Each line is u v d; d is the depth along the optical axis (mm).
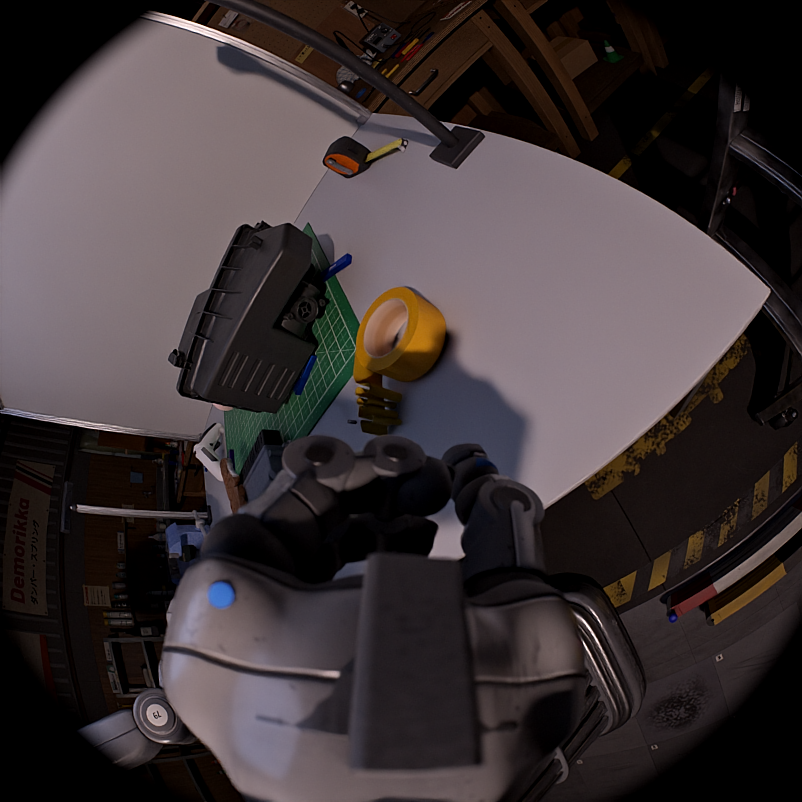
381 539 110
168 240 570
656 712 410
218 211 583
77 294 511
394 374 292
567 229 211
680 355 146
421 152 365
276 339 391
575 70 681
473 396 262
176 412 990
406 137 401
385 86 219
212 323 390
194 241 609
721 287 123
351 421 367
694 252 136
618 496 739
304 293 417
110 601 1781
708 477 550
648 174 688
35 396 595
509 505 103
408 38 552
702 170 529
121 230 481
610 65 583
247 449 652
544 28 688
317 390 446
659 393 155
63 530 516
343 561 110
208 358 375
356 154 434
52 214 333
